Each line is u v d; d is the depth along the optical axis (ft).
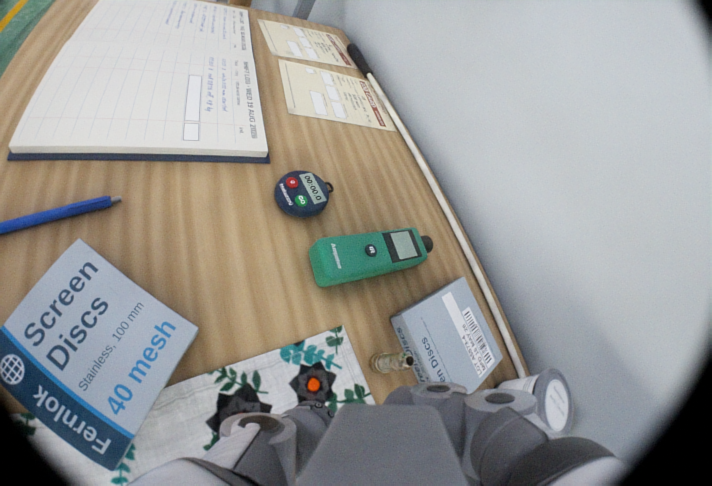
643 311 0.707
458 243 1.324
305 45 1.739
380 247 0.940
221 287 0.732
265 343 0.700
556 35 0.950
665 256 0.654
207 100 1.028
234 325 0.690
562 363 0.979
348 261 0.851
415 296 1.026
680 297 0.586
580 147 0.942
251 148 1.002
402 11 1.713
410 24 1.671
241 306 0.729
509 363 1.038
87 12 1.016
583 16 0.829
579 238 0.963
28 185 0.560
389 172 1.374
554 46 0.969
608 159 0.846
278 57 1.514
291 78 1.442
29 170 0.579
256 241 0.863
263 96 1.262
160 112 0.891
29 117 0.608
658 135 0.667
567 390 0.762
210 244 0.785
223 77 1.145
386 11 1.843
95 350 0.429
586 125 0.910
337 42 1.998
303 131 1.252
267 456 0.182
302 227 0.973
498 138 1.274
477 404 0.208
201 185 0.874
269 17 1.775
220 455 0.165
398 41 1.782
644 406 0.612
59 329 0.406
